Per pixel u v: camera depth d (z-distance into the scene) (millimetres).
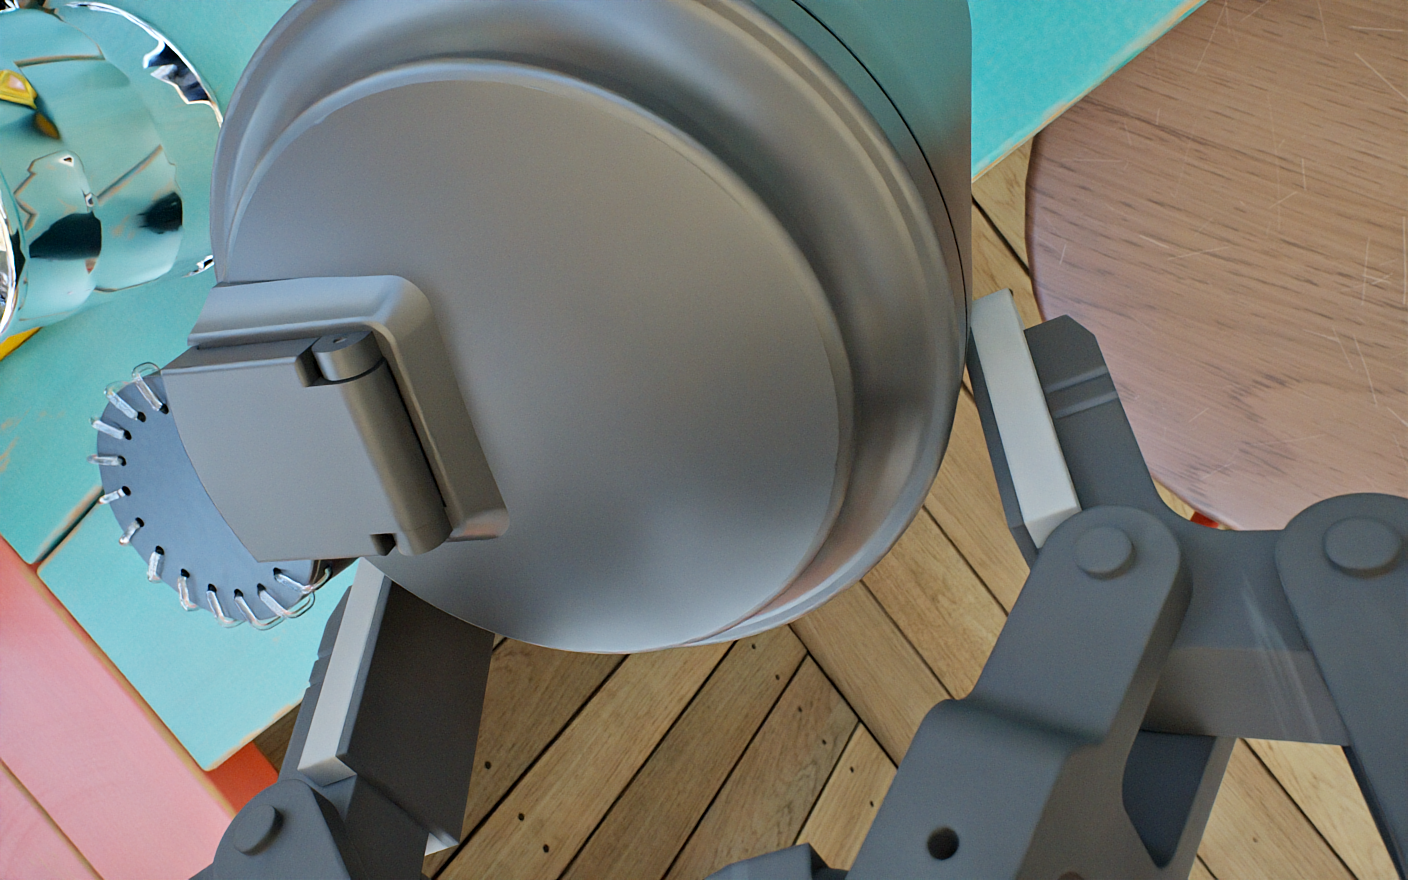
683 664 1470
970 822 93
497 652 1294
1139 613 104
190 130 441
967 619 1529
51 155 398
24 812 706
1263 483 558
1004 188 1305
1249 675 106
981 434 1424
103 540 585
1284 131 503
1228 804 1472
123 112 422
